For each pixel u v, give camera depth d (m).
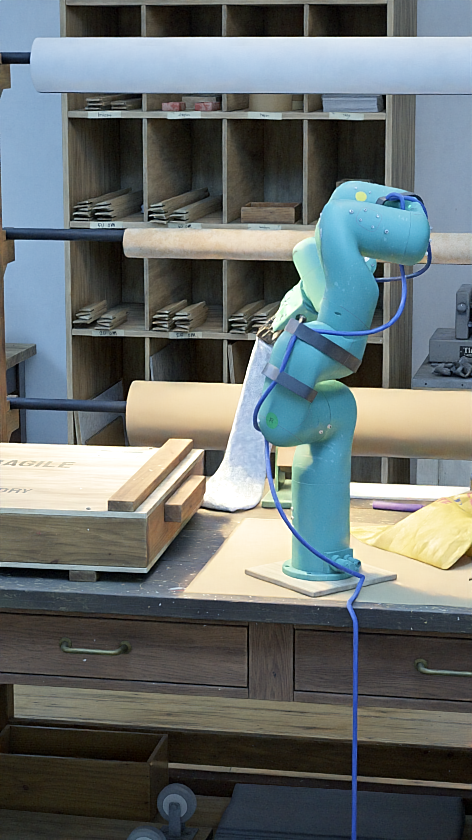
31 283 6.304
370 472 6.176
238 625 3.164
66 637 3.218
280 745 4.081
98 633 3.206
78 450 3.650
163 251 4.065
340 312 3.083
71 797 3.926
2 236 4.037
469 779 4.016
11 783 3.943
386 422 3.999
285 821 3.816
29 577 3.245
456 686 3.106
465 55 3.850
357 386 6.133
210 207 5.835
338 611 3.081
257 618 3.109
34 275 6.298
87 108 5.567
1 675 3.253
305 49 3.914
